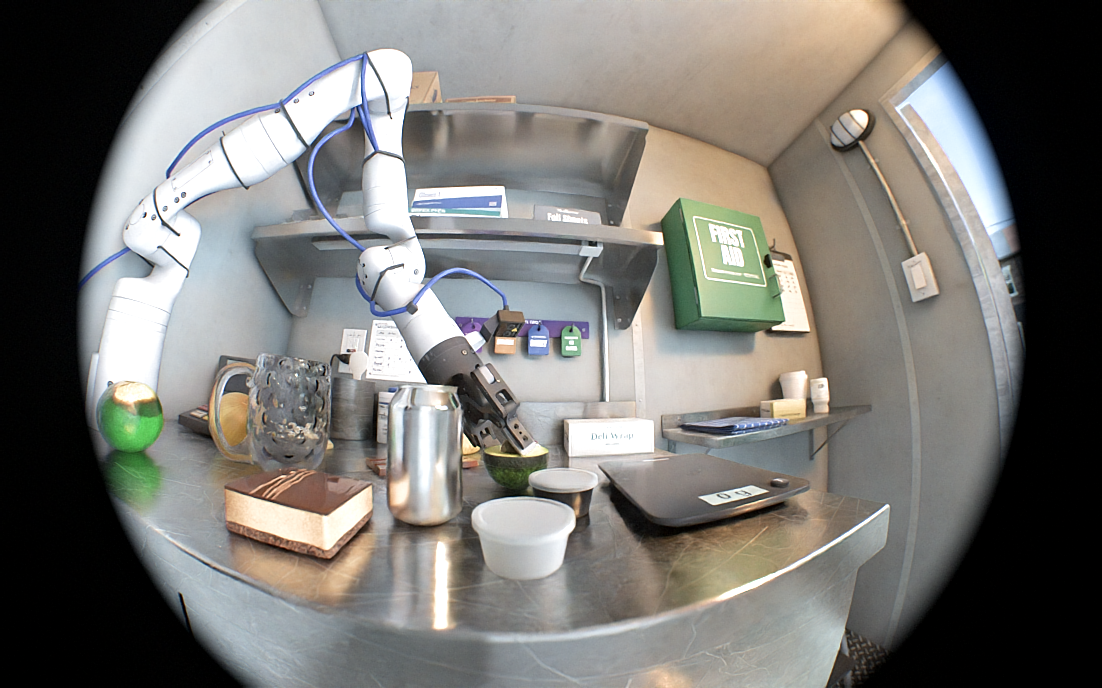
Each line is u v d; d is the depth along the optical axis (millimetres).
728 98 794
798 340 822
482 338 415
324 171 670
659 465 333
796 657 98
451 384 328
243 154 227
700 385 732
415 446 191
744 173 1006
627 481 274
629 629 88
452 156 706
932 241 397
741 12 487
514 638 83
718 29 562
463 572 131
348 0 428
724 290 671
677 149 974
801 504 174
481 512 228
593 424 512
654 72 763
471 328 677
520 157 725
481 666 76
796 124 790
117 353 128
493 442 357
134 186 161
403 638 76
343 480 176
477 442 354
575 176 799
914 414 441
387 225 370
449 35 625
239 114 194
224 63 244
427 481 187
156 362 185
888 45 339
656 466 329
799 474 696
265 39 309
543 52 719
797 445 721
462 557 148
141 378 157
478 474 358
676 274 764
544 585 124
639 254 650
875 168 531
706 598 97
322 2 401
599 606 104
